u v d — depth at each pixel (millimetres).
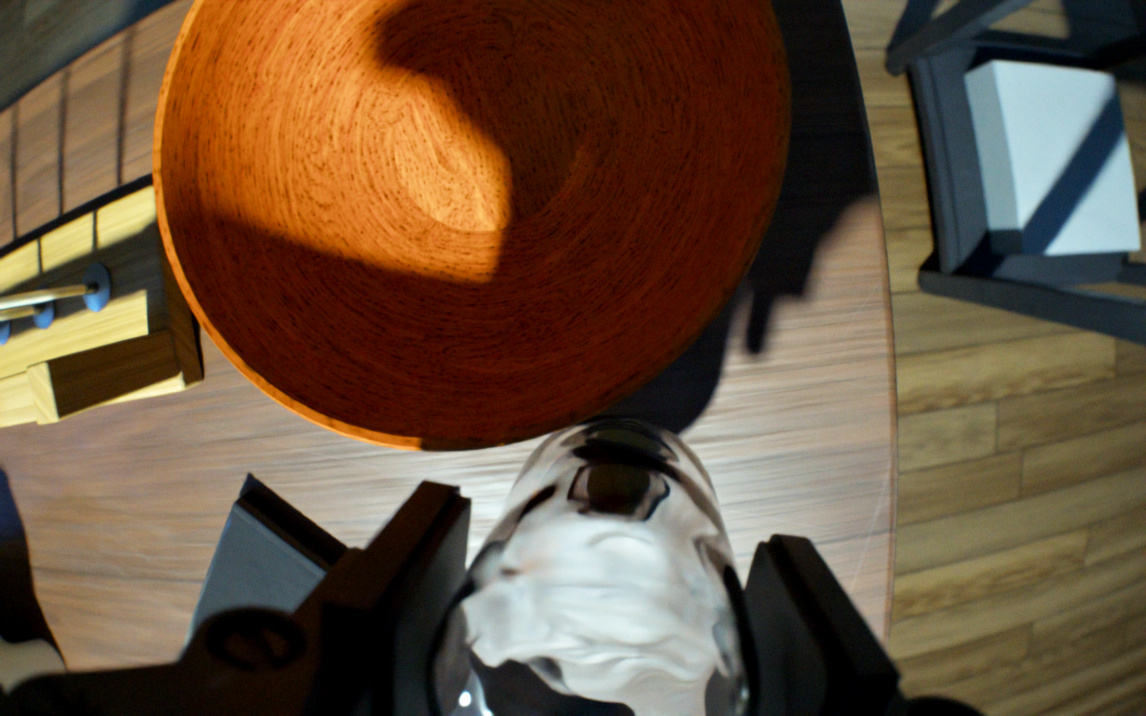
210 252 117
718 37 108
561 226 143
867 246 148
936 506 1094
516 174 144
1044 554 1094
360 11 126
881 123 970
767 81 97
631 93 132
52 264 155
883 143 977
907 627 1148
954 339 1031
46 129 159
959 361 1038
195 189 114
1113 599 1100
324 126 137
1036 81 700
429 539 74
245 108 122
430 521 77
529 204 145
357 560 63
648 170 132
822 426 158
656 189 131
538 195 145
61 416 110
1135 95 879
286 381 114
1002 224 801
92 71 154
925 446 1074
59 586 197
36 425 182
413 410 119
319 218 139
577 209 142
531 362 128
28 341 162
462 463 168
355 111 139
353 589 57
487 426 112
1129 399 1011
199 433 174
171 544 184
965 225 852
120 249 152
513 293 141
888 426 156
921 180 982
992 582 1115
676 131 126
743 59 103
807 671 61
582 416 107
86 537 189
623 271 131
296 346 123
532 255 143
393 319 138
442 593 78
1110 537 1072
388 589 60
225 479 176
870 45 942
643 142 133
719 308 102
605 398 106
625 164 136
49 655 200
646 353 108
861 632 62
